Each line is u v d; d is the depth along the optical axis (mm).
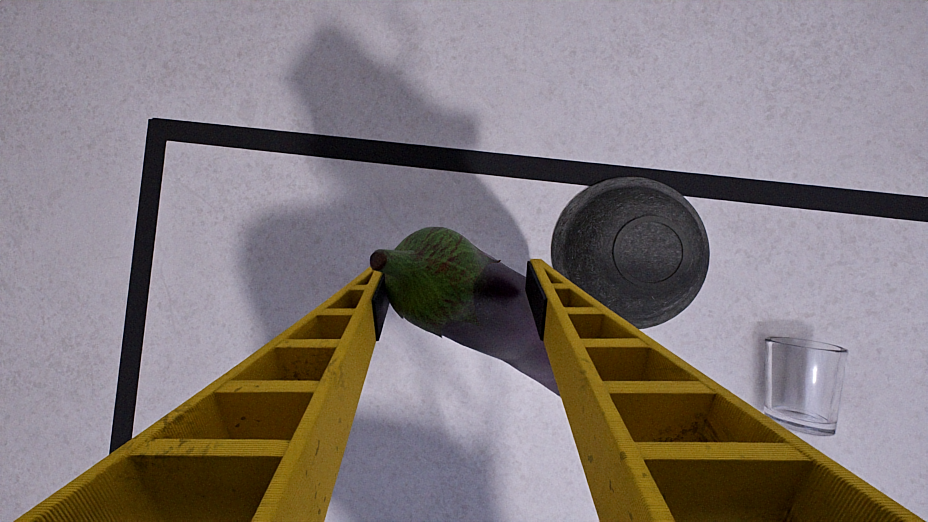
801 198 452
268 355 90
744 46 462
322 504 72
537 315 121
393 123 491
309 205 496
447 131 485
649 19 471
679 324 458
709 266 457
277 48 505
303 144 499
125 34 522
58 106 526
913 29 448
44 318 518
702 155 462
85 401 510
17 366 519
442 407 475
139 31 521
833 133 451
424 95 489
